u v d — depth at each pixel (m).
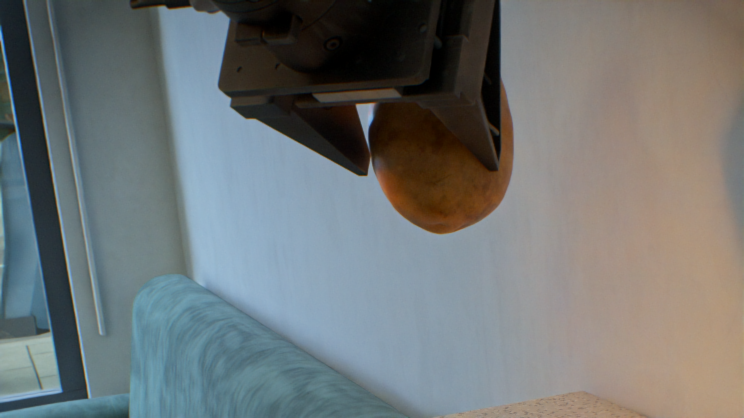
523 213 0.892
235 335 1.567
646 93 0.708
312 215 1.439
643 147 0.721
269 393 1.303
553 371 0.890
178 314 1.836
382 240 1.210
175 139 2.238
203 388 1.562
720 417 0.693
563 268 0.847
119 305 2.356
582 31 0.766
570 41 0.782
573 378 0.861
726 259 0.661
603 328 0.807
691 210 0.685
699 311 0.695
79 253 2.316
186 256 2.347
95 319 2.348
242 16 0.524
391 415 1.114
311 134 0.635
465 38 0.557
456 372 1.078
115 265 2.340
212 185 1.982
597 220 0.789
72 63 2.249
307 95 0.585
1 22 2.252
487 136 0.604
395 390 1.253
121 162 2.307
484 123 0.591
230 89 0.585
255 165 1.671
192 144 2.087
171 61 2.140
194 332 1.698
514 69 0.866
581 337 0.839
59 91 2.251
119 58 2.271
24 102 2.289
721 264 0.666
